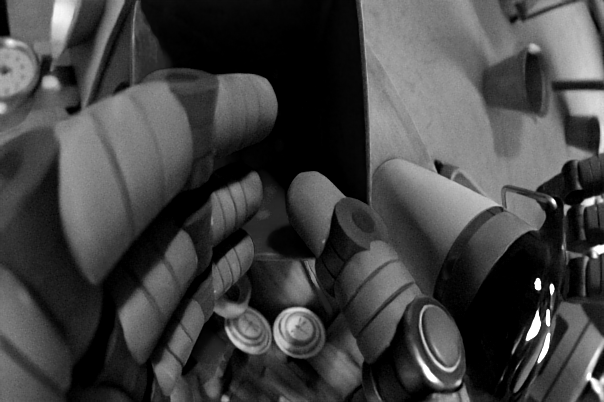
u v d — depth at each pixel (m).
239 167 0.100
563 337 0.202
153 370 0.058
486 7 0.788
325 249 0.101
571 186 0.073
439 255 0.099
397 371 0.059
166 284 0.055
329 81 0.208
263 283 0.342
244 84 0.069
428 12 0.892
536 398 0.230
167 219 0.062
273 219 0.183
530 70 0.611
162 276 0.054
